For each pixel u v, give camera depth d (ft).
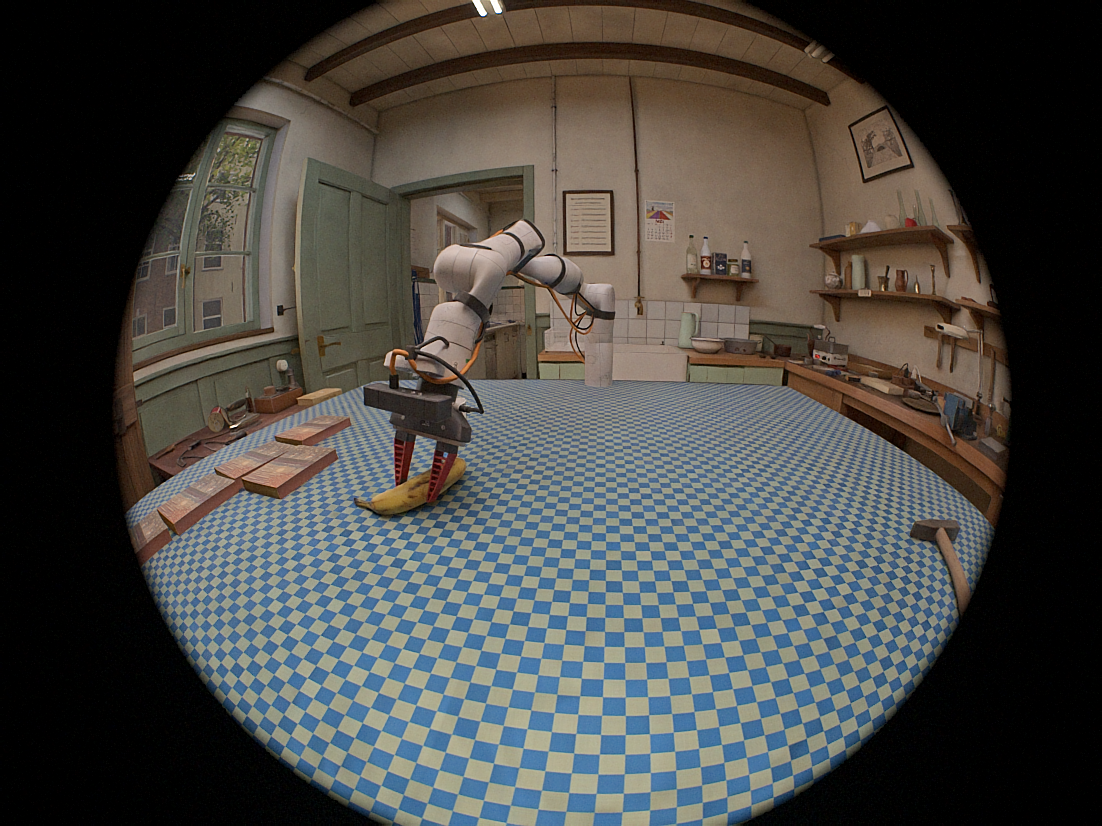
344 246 5.802
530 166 7.013
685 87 5.982
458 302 1.483
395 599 0.953
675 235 7.238
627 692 0.672
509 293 18.877
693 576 1.061
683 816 0.306
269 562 0.996
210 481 1.369
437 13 3.022
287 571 0.976
